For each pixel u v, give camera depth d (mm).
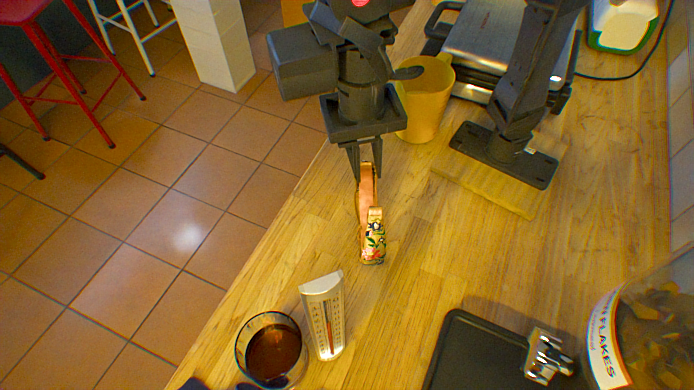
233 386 527
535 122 636
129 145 1963
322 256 636
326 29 392
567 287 609
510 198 685
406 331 570
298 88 415
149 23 2561
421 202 697
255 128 2035
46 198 1780
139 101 2144
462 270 624
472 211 687
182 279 1564
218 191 1808
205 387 523
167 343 1425
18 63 2092
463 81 795
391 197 703
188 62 2337
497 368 532
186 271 1584
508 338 553
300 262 630
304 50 398
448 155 739
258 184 1832
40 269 1585
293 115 2091
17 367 1376
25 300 1512
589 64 920
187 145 1966
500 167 712
